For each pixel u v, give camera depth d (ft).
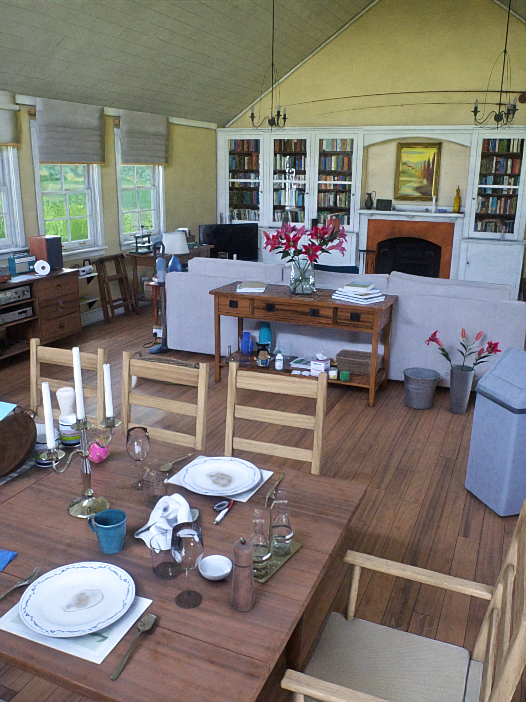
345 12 26.480
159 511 5.641
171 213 27.767
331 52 28.365
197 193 29.695
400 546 9.732
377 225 28.822
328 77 28.722
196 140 28.969
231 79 26.445
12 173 18.949
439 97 27.063
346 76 28.389
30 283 18.342
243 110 30.662
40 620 4.429
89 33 17.788
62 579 4.896
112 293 24.479
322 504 6.191
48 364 18.540
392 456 12.821
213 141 30.496
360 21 27.505
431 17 26.326
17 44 16.426
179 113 26.728
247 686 3.975
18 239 19.540
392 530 10.169
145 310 25.718
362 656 5.520
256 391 16.495
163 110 25.534
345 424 14.417
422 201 28.478
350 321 15.136
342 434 13.869
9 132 18.398
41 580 4.851
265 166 30.087
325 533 5.694
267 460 12.590
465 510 10.785
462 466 12.406
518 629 3.626
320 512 6.045
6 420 6.968
